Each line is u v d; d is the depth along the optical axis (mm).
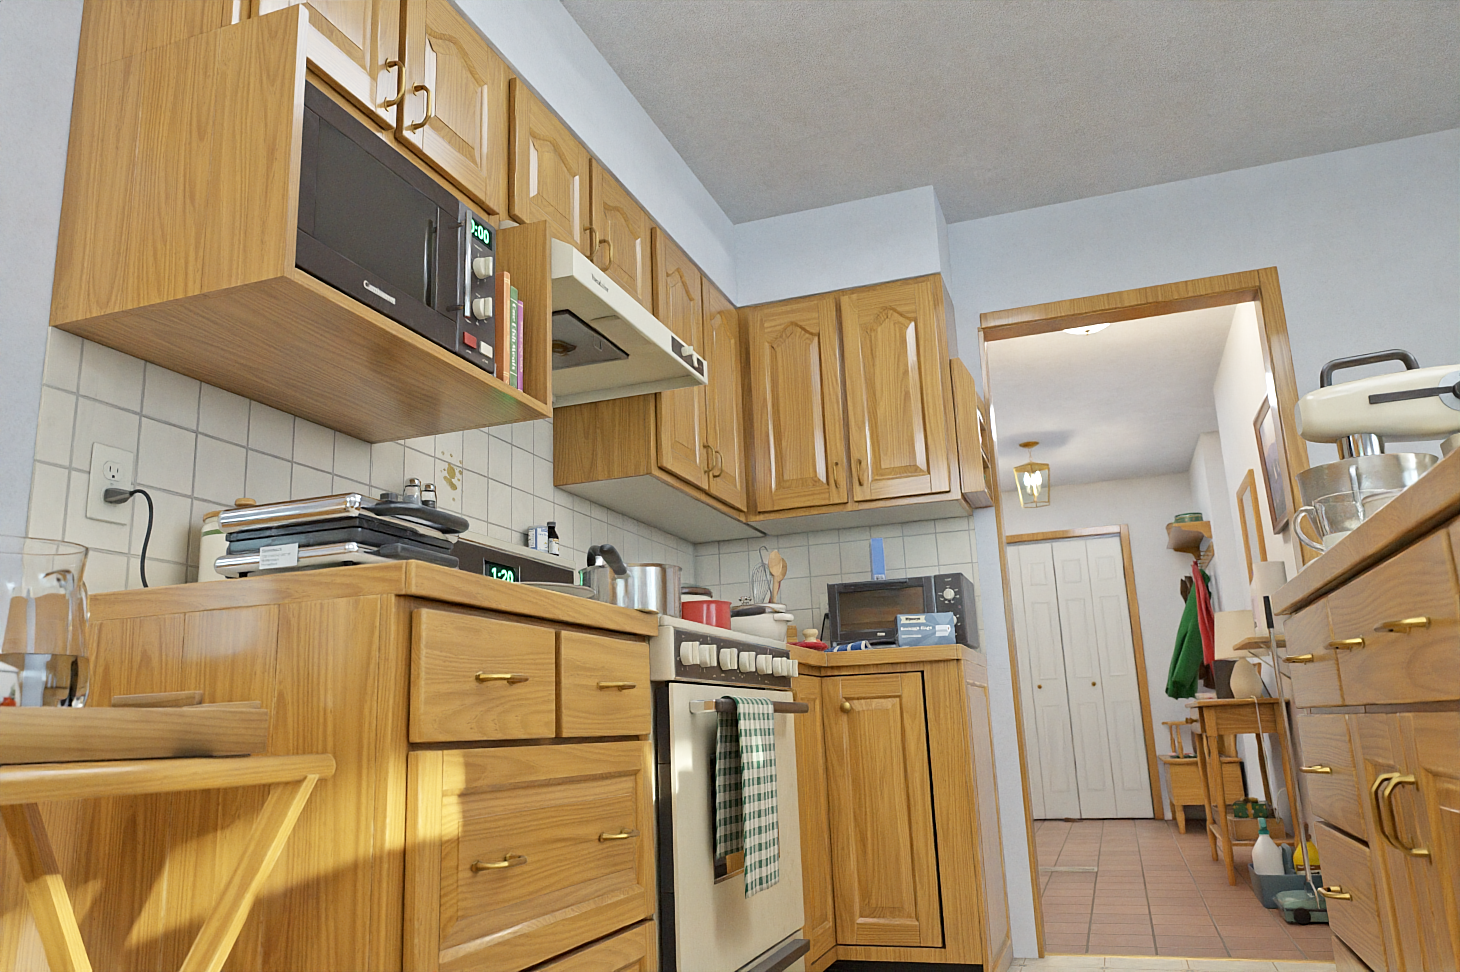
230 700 1300
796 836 2484
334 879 1202
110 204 1549
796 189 3534
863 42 2790
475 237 1905
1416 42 2882
